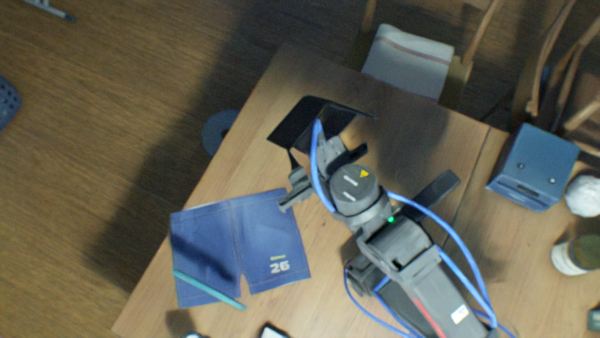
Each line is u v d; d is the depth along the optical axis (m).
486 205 1.068
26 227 1.869
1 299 1.773
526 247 1.031
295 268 1.028
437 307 0.593
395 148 1.126
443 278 0.593
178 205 1.877
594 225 1.042
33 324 1.736
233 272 1.033
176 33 2.173
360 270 0.896
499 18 2.134
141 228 1.850
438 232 1.050
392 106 1.166
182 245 1.059
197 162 1.940
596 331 0.956
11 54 2.168
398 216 0.607
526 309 0.985
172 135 1.988
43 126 2.028
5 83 1.938
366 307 0.999
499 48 2.078
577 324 0.971
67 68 2.128
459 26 2.127
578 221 1.047
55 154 1.978
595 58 2.041
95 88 2.085
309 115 0.780
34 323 1.737
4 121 2.014
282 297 1.013
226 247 1.054
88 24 2.211
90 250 1.826
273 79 1.207
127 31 2.188
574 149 1.002
